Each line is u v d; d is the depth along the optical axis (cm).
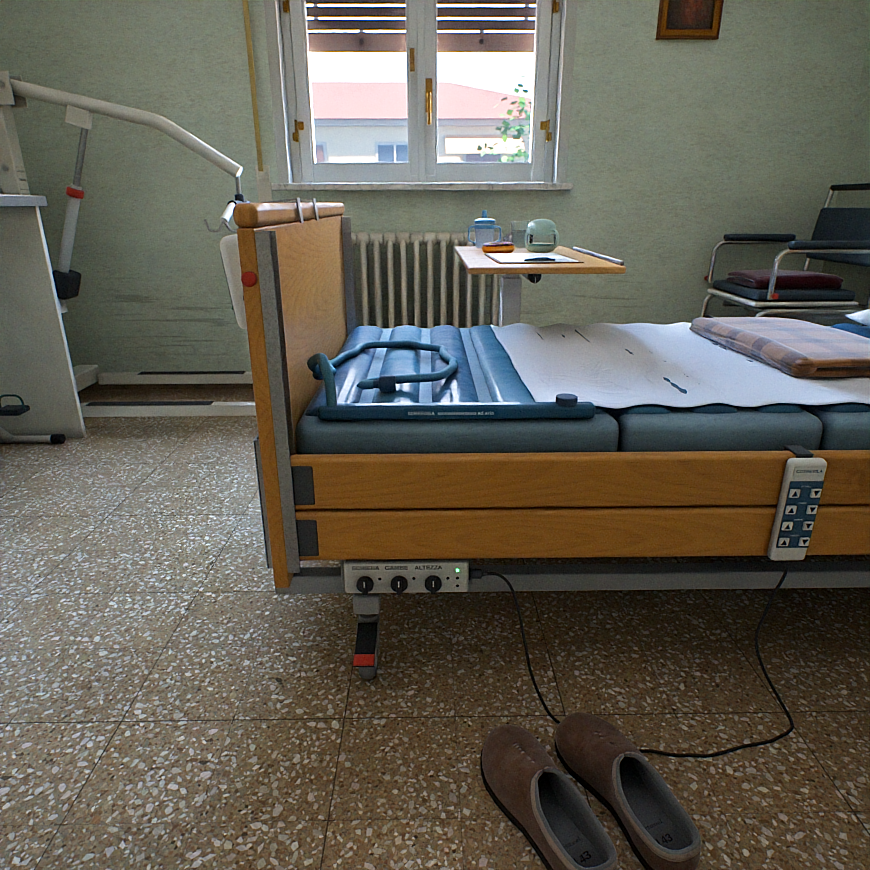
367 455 104.2
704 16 262.8
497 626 138.2
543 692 119.5
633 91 272.7
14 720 113.3
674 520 107.8
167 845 91.2
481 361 146.9
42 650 131.1
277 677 123.5
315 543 108.0
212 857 89.5
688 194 287.6
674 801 90.9
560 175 283.9
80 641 133.7
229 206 237.9
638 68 269.7
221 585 153.2
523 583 126.5
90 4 258.4
